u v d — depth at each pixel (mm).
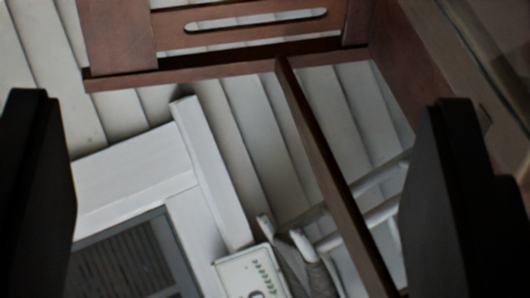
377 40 1381
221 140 1903
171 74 1432
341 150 1996
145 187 1812
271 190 1929
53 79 1800
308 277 1649
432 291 110
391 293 1145
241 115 1929
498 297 90
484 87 717
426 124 119
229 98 1927
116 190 1790
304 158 1963
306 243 1573
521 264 103
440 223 108
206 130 1829
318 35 2004
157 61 1421
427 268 113
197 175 1862
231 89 1929
